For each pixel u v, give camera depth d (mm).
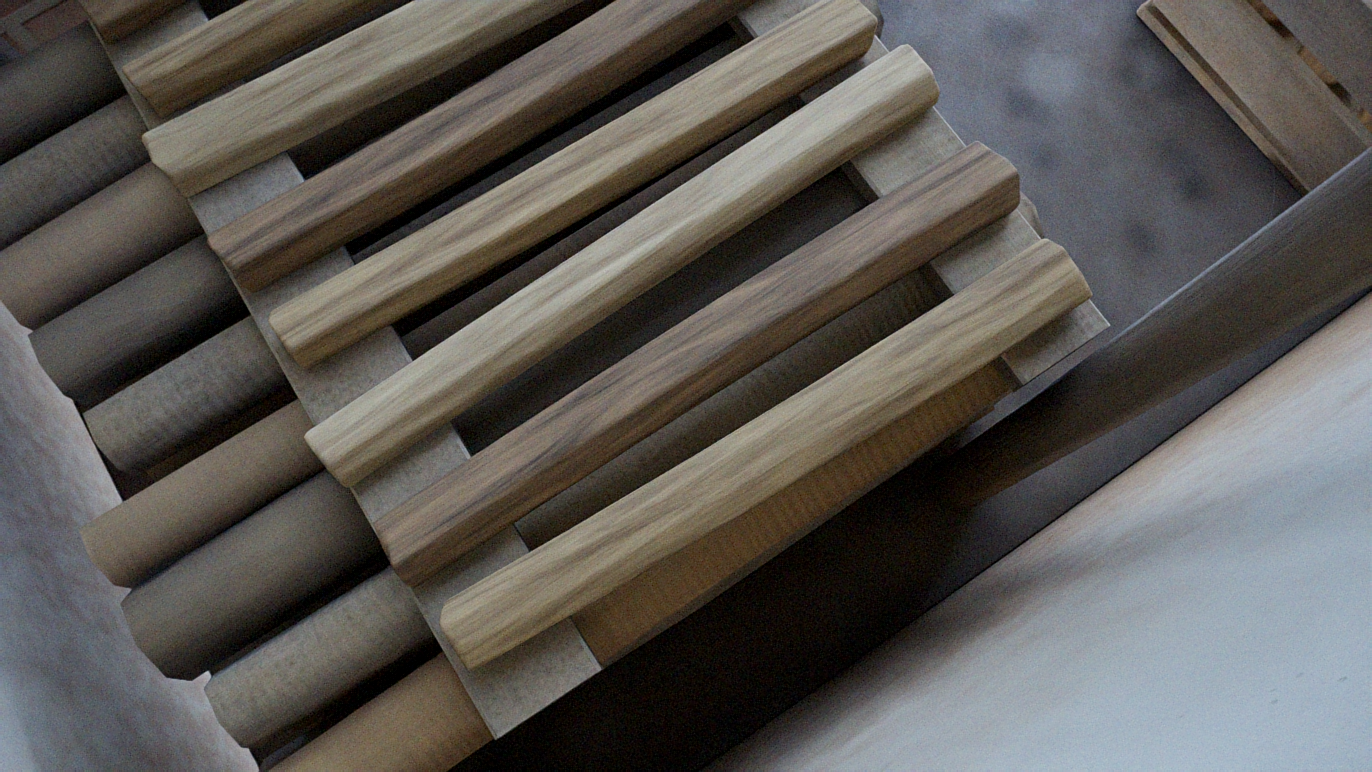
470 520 473
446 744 498
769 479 479
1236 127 903
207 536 543
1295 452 442
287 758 513
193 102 563
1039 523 808
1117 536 544
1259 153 896
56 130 606
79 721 573
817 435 482
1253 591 295
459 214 517
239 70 559
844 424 484
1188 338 411
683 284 556
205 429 563
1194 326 403
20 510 650
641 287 519
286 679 504
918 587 795
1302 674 216
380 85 548
